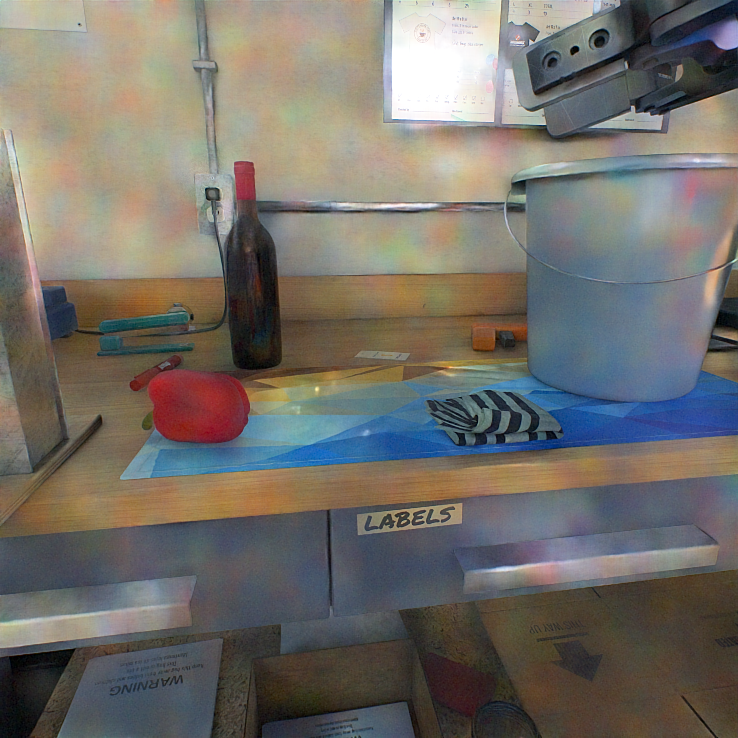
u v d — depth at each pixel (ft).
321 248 3.546
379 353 2.646
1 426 1.241
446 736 2.919
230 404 1.452
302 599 1.499
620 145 3.674
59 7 2.926
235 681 3.276
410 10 3.032
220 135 3.248
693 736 2.786
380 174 3.469
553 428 1.532
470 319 3.646
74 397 1.982
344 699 3.052
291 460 1.434
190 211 3.346
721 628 3.536
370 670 3.021
